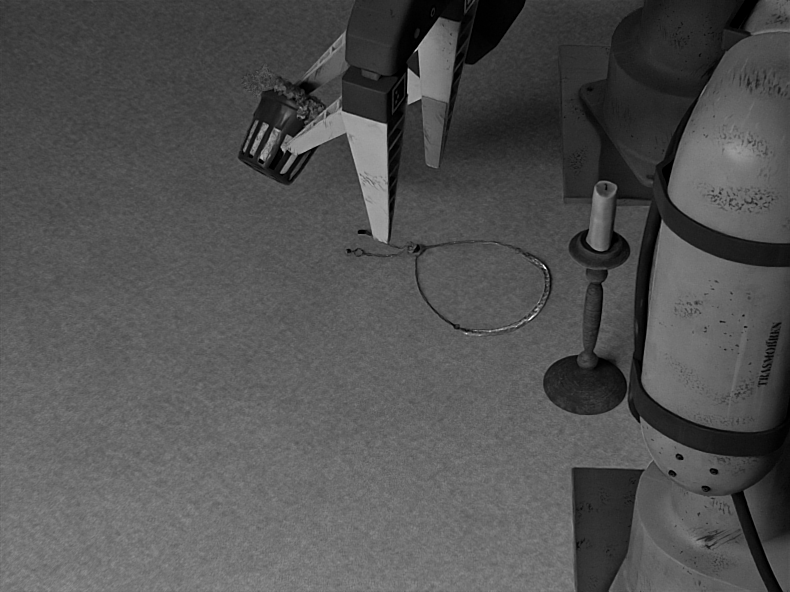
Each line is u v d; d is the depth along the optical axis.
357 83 1.250
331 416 1.607
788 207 1.096
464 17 1.350
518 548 1.525
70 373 1.633
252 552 1.519
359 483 1.564
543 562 1.517
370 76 1.251
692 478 1.244
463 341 1.662
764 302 1.135
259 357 1.647
